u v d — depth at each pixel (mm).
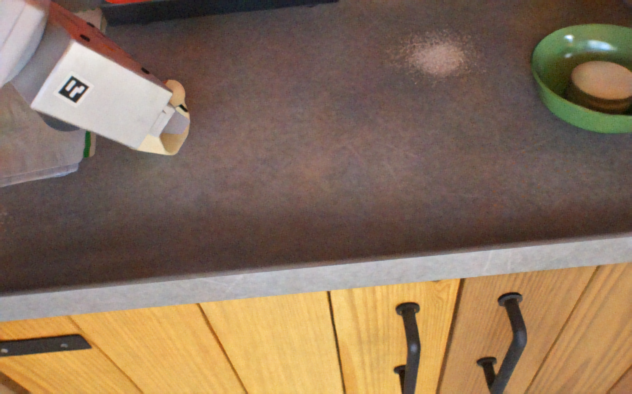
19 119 483
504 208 382
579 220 370
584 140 417
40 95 296
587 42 452
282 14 568
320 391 621
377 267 373
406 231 376
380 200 395
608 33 445
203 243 383
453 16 540
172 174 430
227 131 457
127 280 369
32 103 296
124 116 337
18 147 459
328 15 559
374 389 628
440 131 436
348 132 444
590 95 411
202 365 544
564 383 652
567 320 521
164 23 575
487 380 562
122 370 542
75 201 419
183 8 542
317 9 568
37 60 306
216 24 565
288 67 508
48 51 302
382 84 480
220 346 518
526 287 461
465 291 460
